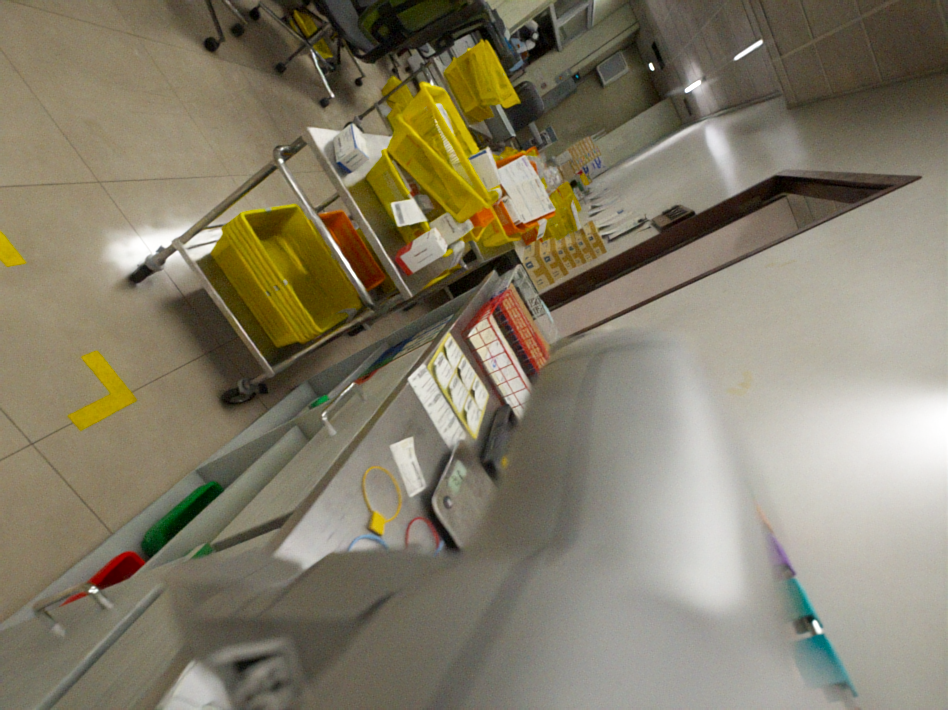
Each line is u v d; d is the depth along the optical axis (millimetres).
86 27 1657
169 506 1138
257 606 82
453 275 1979
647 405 69
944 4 2120
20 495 983
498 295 1160
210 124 2013
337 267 1578
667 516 54
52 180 1323
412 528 580
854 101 2811
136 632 419
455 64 2913
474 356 990
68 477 1067
